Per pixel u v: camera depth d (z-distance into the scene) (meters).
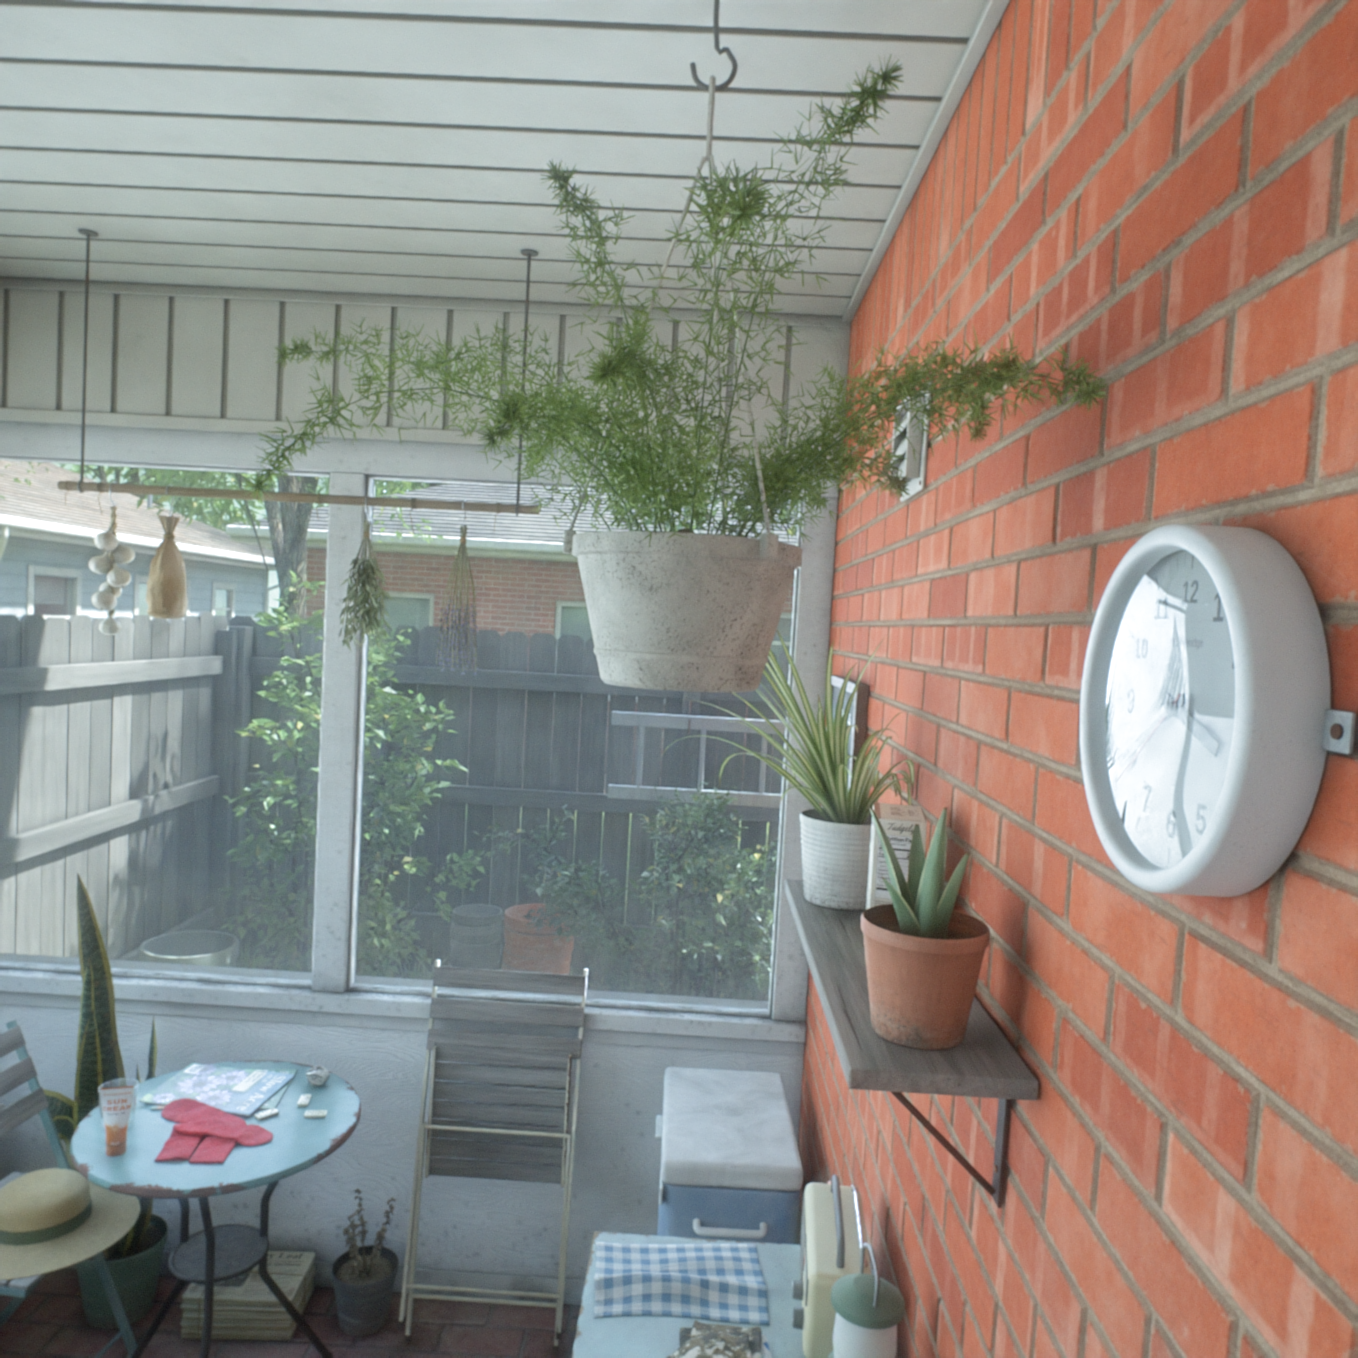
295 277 2.500
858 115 0.660
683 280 2.370
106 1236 2.218
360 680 2.710
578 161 1.784
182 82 1.583
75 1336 2.535
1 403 2.652
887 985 1.003
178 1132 2.183
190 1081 2.411
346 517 2.670
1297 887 0.565
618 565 0.882
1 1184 2.400
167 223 2.184
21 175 1.970
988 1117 1.095
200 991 2.715
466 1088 2.647
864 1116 1.804
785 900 2.695
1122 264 0.860
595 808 5.080
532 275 2.392
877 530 2.015
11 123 1.752
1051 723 0.971
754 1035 2.686
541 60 1.467
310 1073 2.435
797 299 2.461
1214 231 0.703
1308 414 0.579
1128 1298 0.741
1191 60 0.758
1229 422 0.668
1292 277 0.603
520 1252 2.763
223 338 2.631
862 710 2.005
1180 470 0.734
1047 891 0.956
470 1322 2.669
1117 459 0.851
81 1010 2.532
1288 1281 0.552
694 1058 2.723
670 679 0.892
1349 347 0.547
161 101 1.647
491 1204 2.758
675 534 0.848
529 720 5.107
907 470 1.609
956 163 1.501
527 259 2.240
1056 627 0.971
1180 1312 0.664
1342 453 0.547
